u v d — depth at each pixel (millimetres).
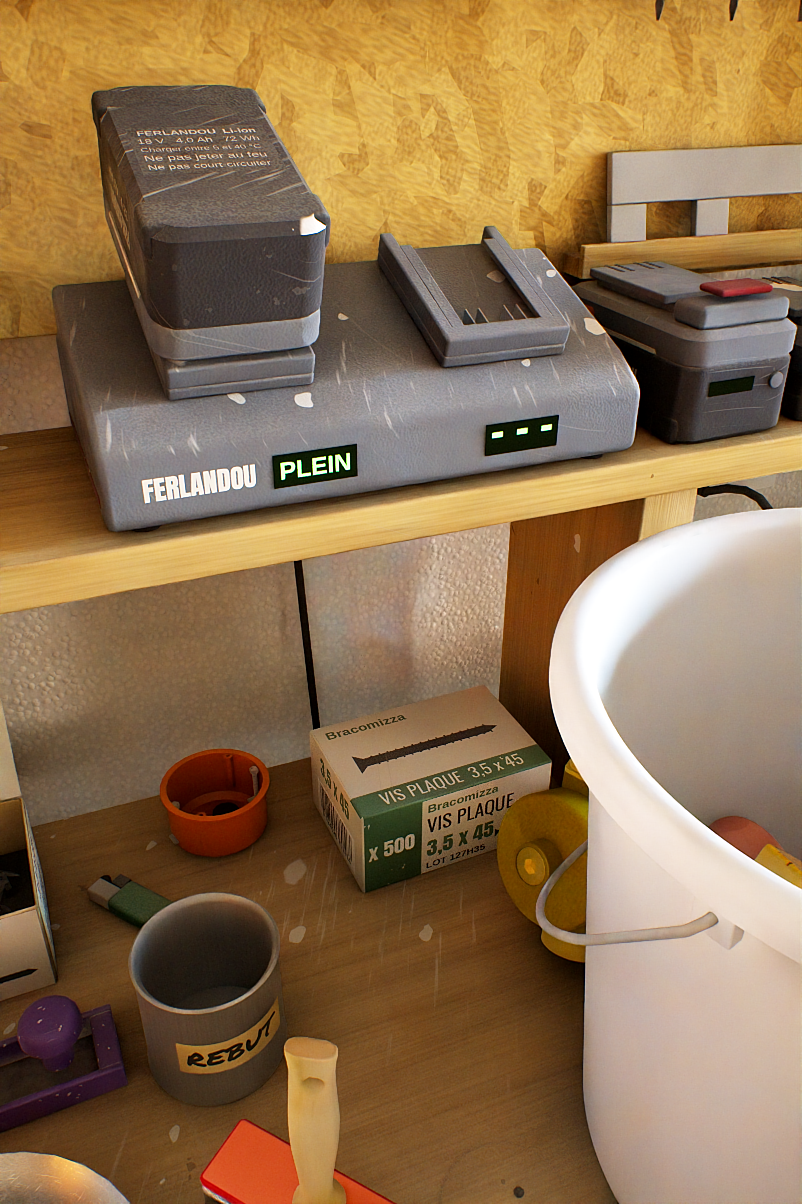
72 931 600
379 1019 549
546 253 623
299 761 739
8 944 540
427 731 667
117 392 432
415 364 475
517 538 702
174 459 422
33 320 527
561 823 537
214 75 504
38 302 523
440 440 468
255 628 731
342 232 567
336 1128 358
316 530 462
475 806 631
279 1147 410
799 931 259
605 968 397
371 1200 392
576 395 487
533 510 505
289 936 598
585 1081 479
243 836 648
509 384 480
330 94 529
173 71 496
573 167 602
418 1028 544
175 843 652
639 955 357
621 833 347
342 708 800
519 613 723
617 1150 434
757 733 519
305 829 677
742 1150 347
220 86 458
